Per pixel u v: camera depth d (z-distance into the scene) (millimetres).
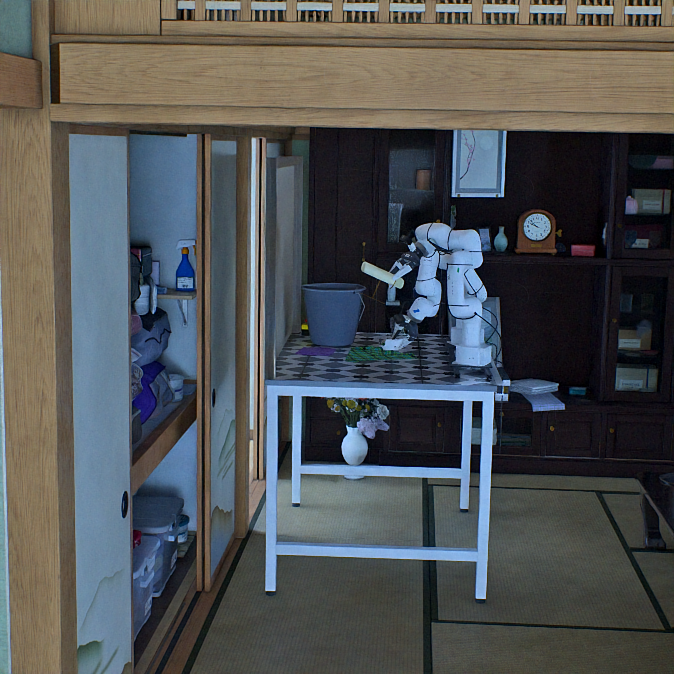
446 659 4322
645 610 4822
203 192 4717
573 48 2434
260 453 6579
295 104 2449
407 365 5119
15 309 2588
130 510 3490
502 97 2419
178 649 4370
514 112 2445
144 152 5359
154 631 4510
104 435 3174
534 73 2407
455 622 4661
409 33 2482
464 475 6050
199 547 4909
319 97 2444
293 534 5685
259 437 6567
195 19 2513
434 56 2415
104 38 2496
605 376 6840
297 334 5910
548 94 2412
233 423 5460
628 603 4893
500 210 7147
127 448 3435
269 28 2500
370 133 6716
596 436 6779
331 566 5260
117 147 3222
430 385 4720
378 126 2470
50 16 2493
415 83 2426
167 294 5221
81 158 2882
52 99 2506
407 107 2435
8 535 2672
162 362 5506
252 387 7448
